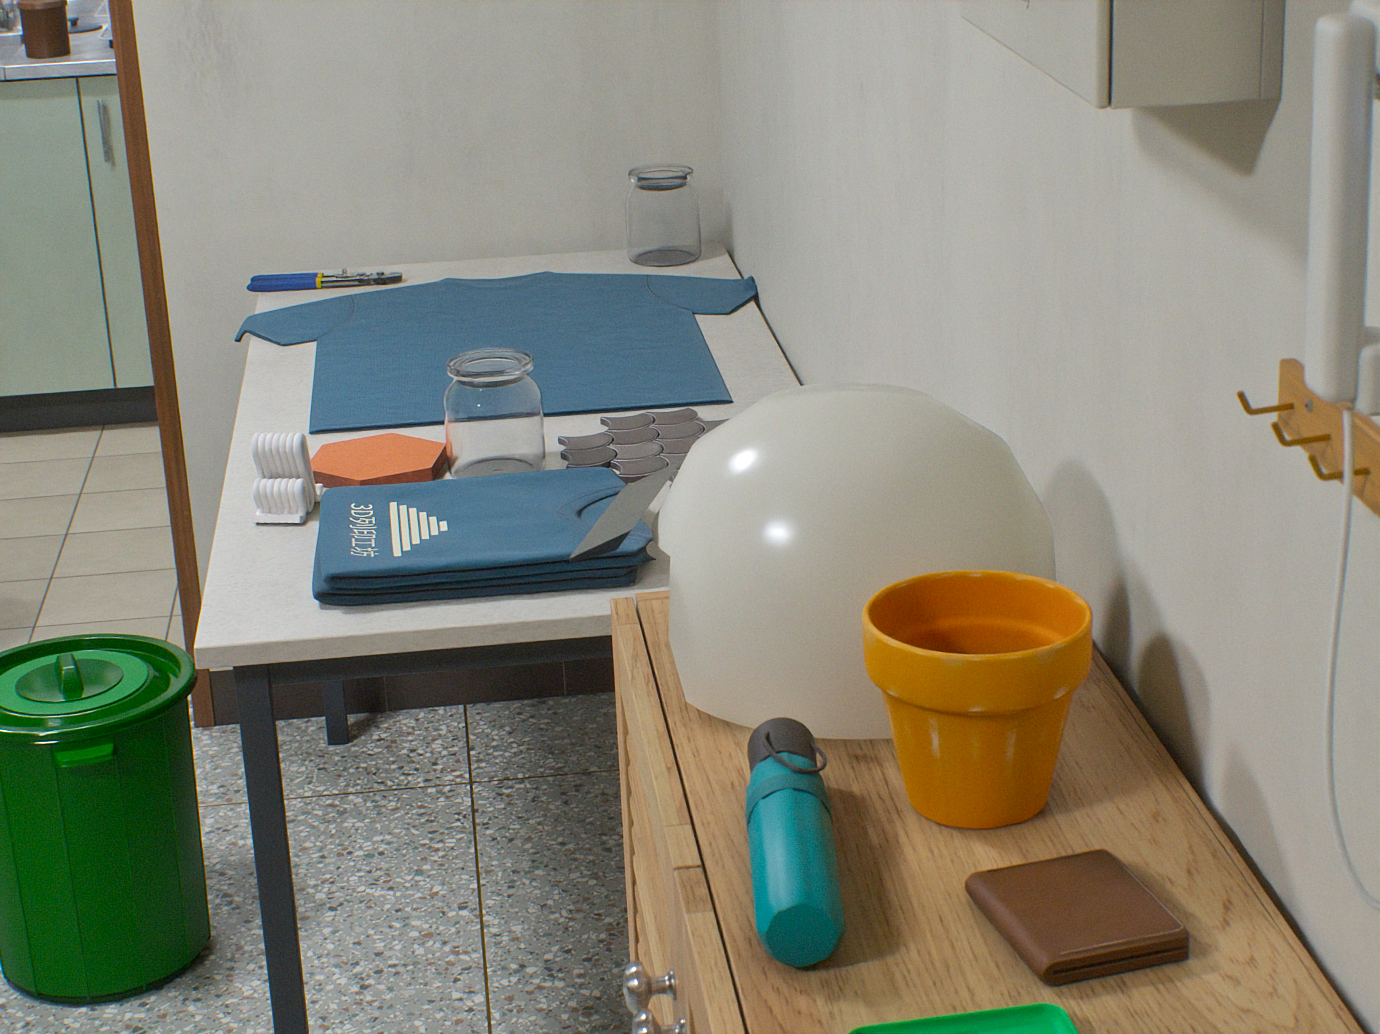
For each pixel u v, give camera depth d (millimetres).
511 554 2525
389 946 3425
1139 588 1711
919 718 1509
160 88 3776
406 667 2512
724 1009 1356
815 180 2991
